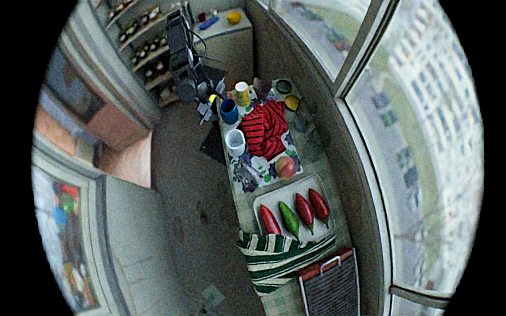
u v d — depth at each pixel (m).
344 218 0.506
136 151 1.534
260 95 0.621
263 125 0.576
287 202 0.529
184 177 1.434
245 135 0.585
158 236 1.092
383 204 0.351
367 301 0.328
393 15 0.117
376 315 0.240
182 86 0.362
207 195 1.383
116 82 0.796
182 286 1.087
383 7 0.119
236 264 1.192
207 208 1.346
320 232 0.493
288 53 0.668
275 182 0.554
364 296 0.358
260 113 0.562
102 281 0.289
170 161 1.486
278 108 0.617
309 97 0.619
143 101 1.246
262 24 0.862
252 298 1.083
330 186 0.546
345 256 0.397
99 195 0.509
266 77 1.228
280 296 0.424
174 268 1.135
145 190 1.098
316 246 0.438
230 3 1.020
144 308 0.491
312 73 0.538
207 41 0.923
